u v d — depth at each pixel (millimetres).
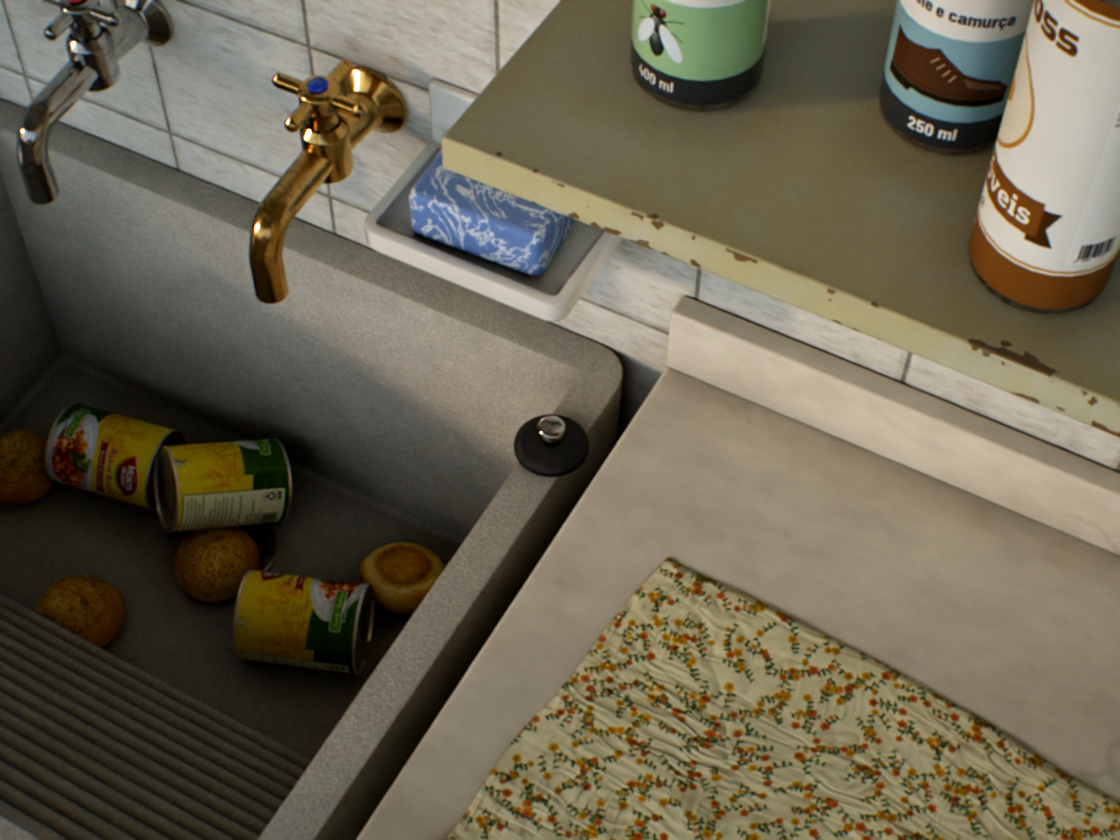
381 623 1462
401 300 1285
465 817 1000
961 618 1085
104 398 1603
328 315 1350
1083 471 1081
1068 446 1090
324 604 1390
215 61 1229
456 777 1017
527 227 1073
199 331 1469
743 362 1157
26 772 1112
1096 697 1052
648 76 762
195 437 1577
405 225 1131
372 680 1089
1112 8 568
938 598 1094
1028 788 1014
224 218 1327
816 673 1060
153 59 1264
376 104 1156
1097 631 1080
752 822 1001
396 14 1097
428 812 1003
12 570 1488
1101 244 664
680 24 726
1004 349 689
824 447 1165
